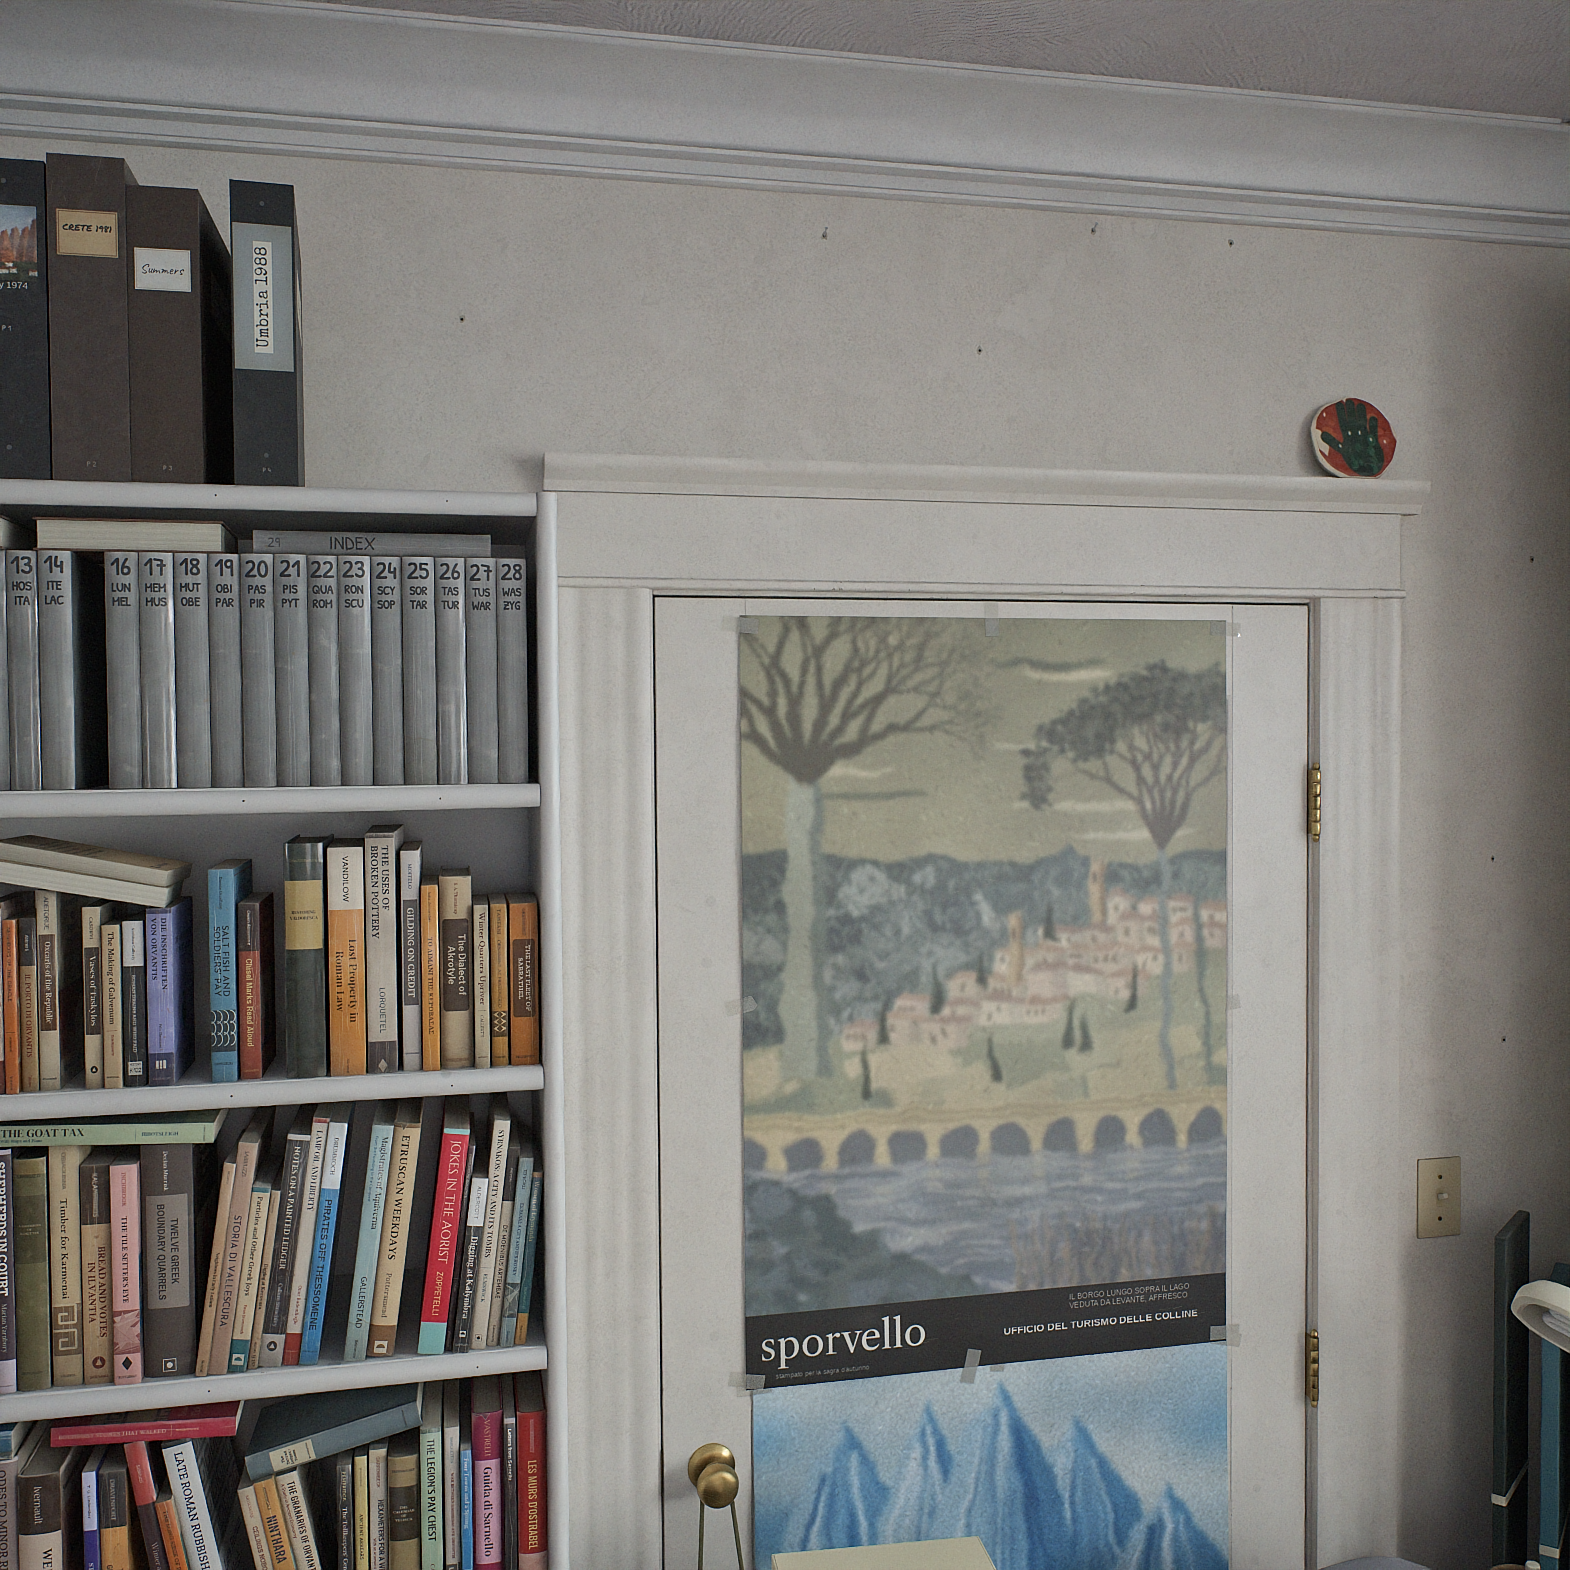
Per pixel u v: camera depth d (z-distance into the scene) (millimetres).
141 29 1660
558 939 1555
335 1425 1547
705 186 1874
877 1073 1949
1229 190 1994
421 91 1760
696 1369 1914
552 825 1548
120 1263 1479
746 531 1877
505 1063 1566
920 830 1951
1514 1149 2163
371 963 1530
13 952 1452
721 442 1887
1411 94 1910
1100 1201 2022
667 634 1880
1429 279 2095
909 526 1922
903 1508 1972
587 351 1848
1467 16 1702
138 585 1473
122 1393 1477
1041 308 1973
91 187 1445
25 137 1706
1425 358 2097
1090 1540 2031
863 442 1926
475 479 1823
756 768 1902
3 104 1681
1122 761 2013
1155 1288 2045
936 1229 1974
